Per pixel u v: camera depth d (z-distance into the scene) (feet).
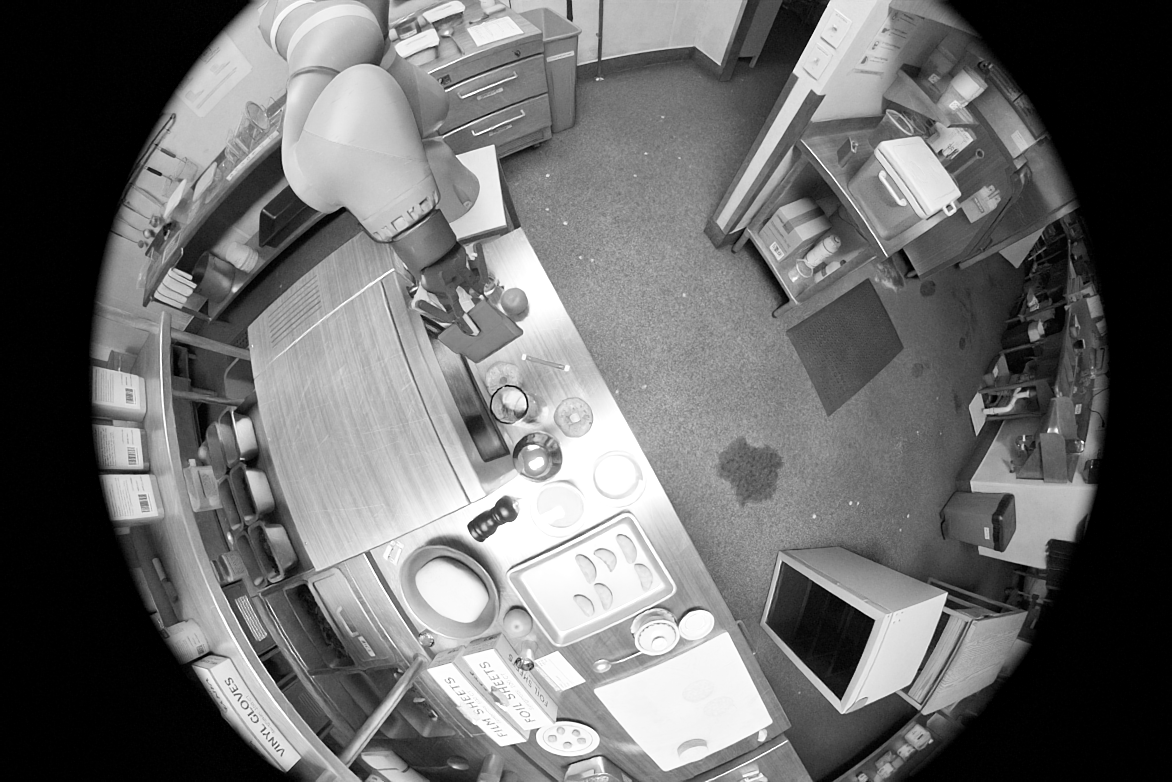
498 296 2.598
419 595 2.098
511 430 2.445
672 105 6.541
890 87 2.247
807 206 4.321
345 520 1.350
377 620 2.133
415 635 2.162
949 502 5.090
